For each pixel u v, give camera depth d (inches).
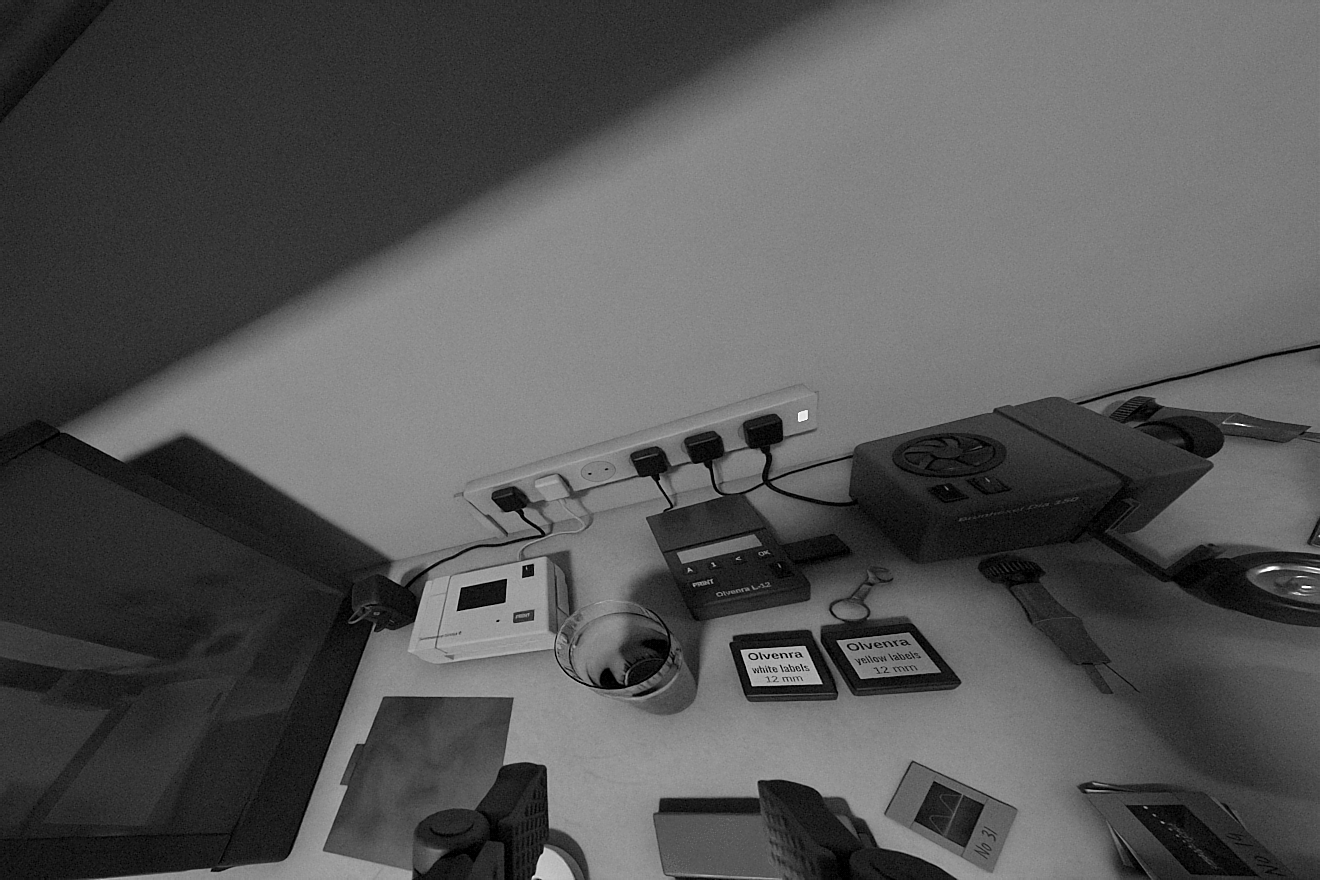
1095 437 12.36
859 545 16.82
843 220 12.65
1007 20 9.46
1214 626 11.21
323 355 16.51
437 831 3.45
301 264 13.78
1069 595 12.94
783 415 17.29
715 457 18.36
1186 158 11.40
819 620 15.32
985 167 11.59
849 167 11.61
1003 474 12.64
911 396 17.91
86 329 15.69
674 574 17.40
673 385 17.54
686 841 11.73
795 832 3.49
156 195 12.26
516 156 11.47
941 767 11.31
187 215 12.67
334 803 17.69
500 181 11.93
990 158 11.43
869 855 3.07
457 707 18.70
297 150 11.41
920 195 12.12
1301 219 12.54
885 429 19.44
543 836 4.47
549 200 12.29
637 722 15.24
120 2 9.34
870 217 12.58
